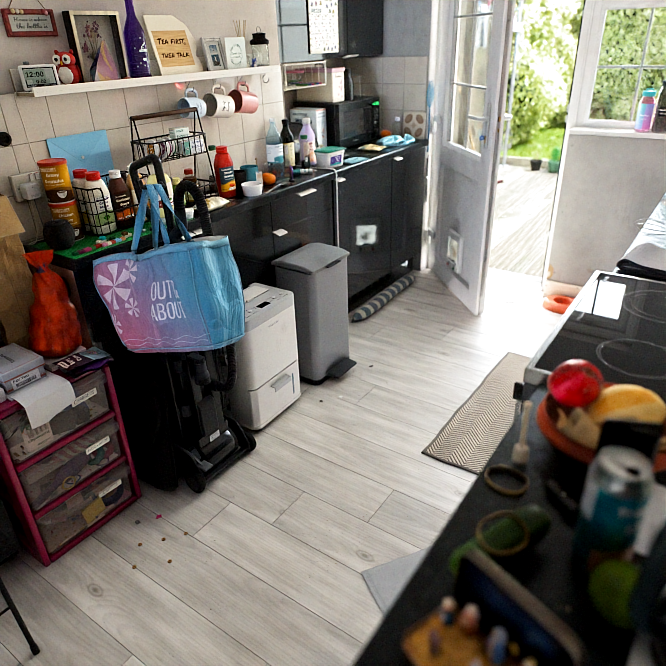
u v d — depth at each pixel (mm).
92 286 1884
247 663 1539
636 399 871
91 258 1834
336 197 2886
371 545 1880
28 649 1596
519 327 3217
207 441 2148
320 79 3203
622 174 3039
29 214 1934
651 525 762
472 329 3215
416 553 1841
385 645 626
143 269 1657
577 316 1288
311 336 2627
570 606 660
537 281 3795
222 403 2181
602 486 625
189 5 2262
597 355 1133
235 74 2397
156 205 1664
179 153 2165
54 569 1837
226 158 2358
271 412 2449
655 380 1046
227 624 1643
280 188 2545
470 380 2747
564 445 836
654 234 1817
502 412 2497
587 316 1287
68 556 1882
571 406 904
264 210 2497
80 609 1704
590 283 1448
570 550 731
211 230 1741
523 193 5841
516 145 8219
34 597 1746
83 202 1983
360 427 2447
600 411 883
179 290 1555
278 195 2520
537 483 841
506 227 4862
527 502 808
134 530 1973
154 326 1698
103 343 1975
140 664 1546
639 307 1318
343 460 2261
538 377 1091
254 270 2540
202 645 1589
